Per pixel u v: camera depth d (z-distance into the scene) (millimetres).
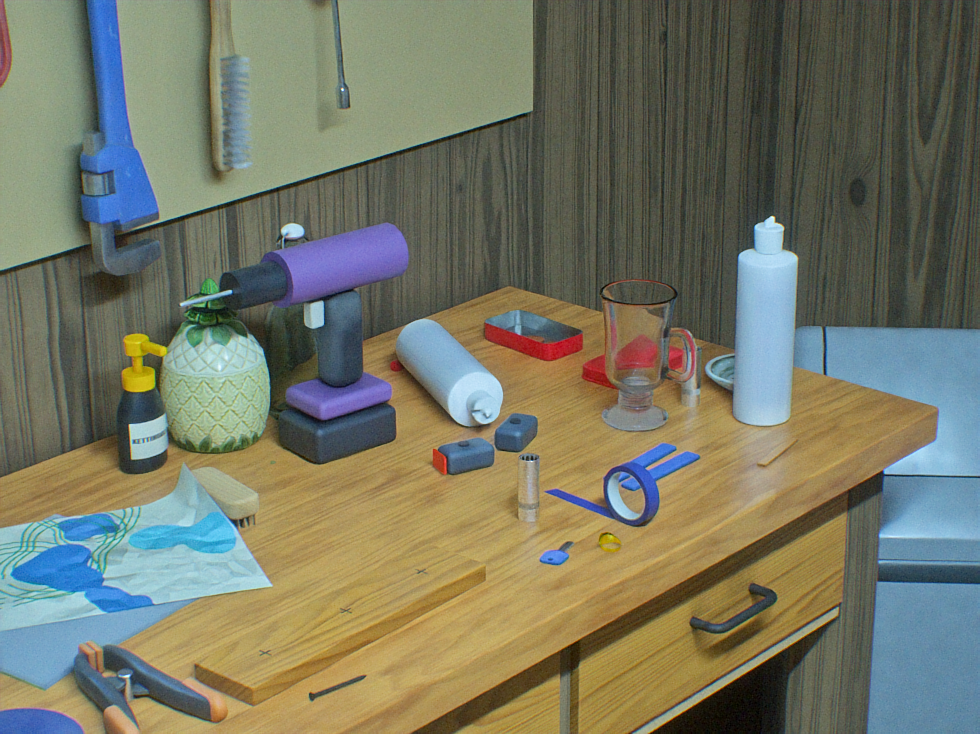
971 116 2996
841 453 2379
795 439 2407
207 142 2424
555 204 2922
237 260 2523
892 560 2725
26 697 1911
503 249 2865
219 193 2454
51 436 2381
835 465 2357
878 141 3103
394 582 2067
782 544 2389
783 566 2401
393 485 2311
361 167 2637
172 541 2189
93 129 2303
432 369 2482
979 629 2752
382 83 2604
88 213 2270
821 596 2477
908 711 2798
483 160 2796
